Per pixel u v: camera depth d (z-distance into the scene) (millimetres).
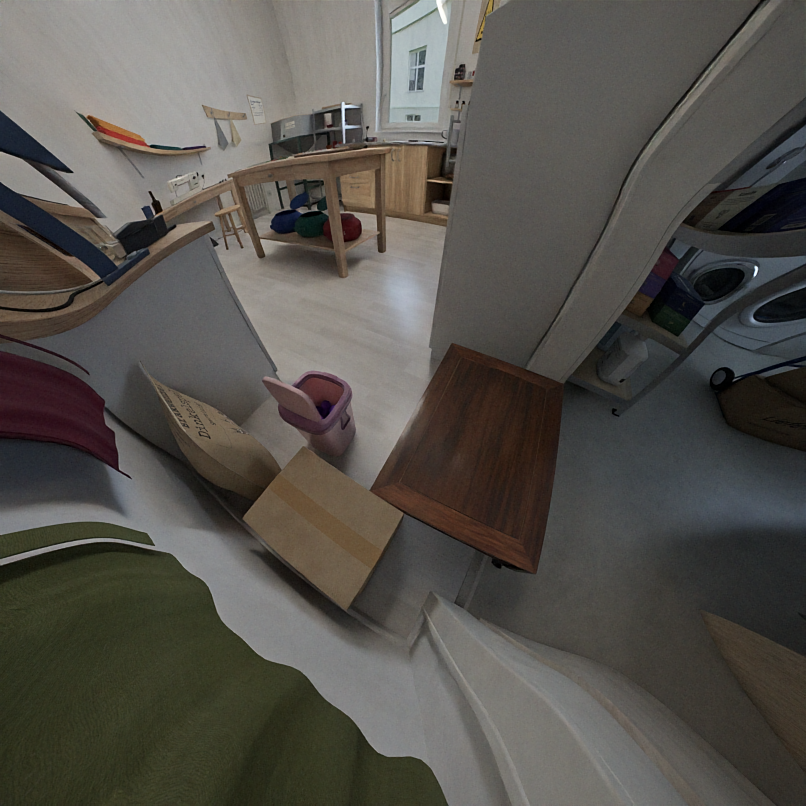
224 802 81
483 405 788
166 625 126
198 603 184
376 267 1927
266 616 341
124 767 84
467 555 748
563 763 90
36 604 93
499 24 318
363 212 2966
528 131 426
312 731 118
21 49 1220
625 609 591
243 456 622
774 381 903
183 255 536
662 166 296
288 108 2256
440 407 782
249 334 881
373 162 1439
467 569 723
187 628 142
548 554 739
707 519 729
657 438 996
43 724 85
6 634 86
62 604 94
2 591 98
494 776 125
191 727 93
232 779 84
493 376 865
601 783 80
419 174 2255
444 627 402
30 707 85
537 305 795
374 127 2401
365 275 1840
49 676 88
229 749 87
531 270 720
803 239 390
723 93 253
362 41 1632
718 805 157
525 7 304
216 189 2018
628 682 388
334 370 1228
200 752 86
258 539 710
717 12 271
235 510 787
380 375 1210
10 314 299
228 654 149
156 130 1487
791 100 249
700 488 819
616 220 423
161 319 563
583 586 666
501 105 397
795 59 241
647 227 385
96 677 93
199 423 537
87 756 83
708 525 714
